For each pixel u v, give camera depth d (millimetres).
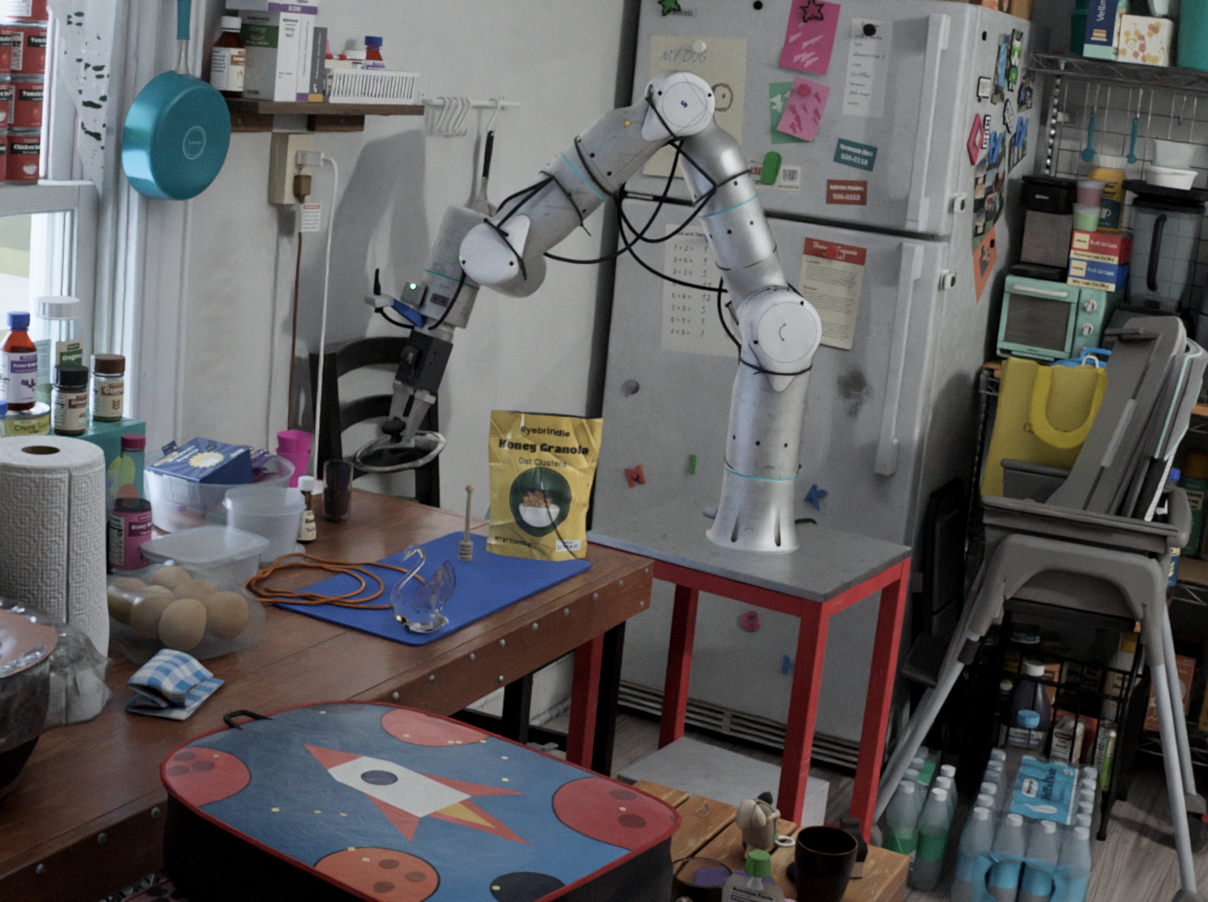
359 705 1631
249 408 2851
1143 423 3166
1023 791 3320
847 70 3538
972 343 3865
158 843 1613
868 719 2988
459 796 1445
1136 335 3287
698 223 3748
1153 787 3921
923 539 3783
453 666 2074
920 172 3449
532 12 3434
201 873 1377
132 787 1627
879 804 3256
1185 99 3921
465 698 2115
